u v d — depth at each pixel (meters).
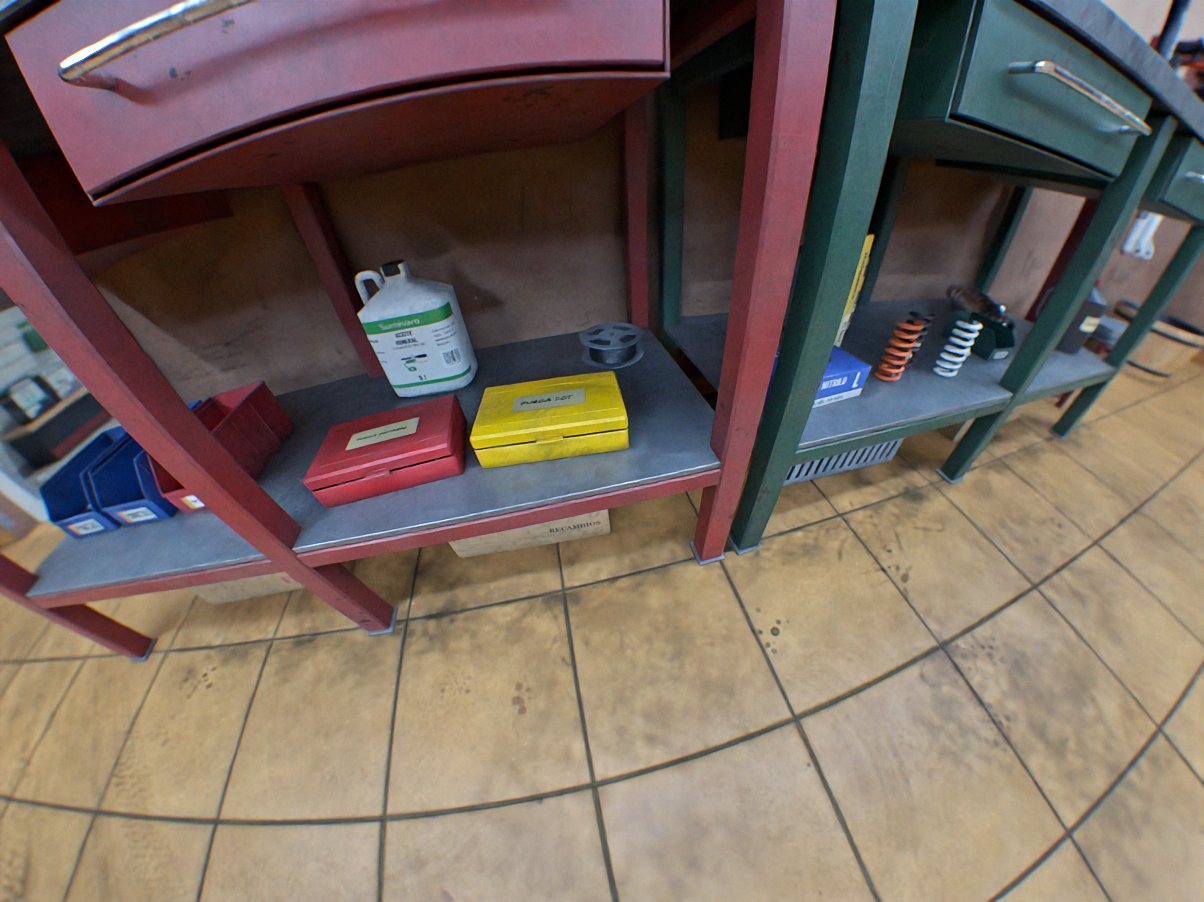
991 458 0.874
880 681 0.503
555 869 0.355
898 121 0.295
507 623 0.633
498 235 0.741
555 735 0.488
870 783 0.397
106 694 0.448
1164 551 0.559
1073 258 0.446
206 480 0.312
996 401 0.620
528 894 0.332
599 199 0.741
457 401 0.584
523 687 0.545
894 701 0.476
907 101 0.276
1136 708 0.362
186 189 0.210
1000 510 0.733
